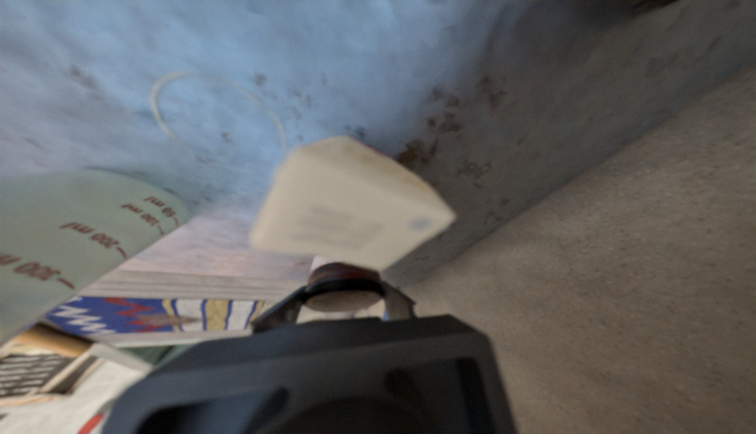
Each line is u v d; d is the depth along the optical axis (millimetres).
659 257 111
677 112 127
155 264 172
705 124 115
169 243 154
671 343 97
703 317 93
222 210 136
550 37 86
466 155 128
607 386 109
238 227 151
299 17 71
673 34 91
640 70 102
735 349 84
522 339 153
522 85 99
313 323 69
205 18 68
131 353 463
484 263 210
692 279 99
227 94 85
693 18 87
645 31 89
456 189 152
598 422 107
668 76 106
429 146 119
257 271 206
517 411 138
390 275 263
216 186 120
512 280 177
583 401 114
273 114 94
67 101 80
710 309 92
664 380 95
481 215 184
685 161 116
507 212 186
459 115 107
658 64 101
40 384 1450
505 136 121
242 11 68
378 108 98
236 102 88
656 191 122
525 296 163
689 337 94
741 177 98
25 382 1433
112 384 1575
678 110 127
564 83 101
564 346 130
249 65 79
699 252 100
